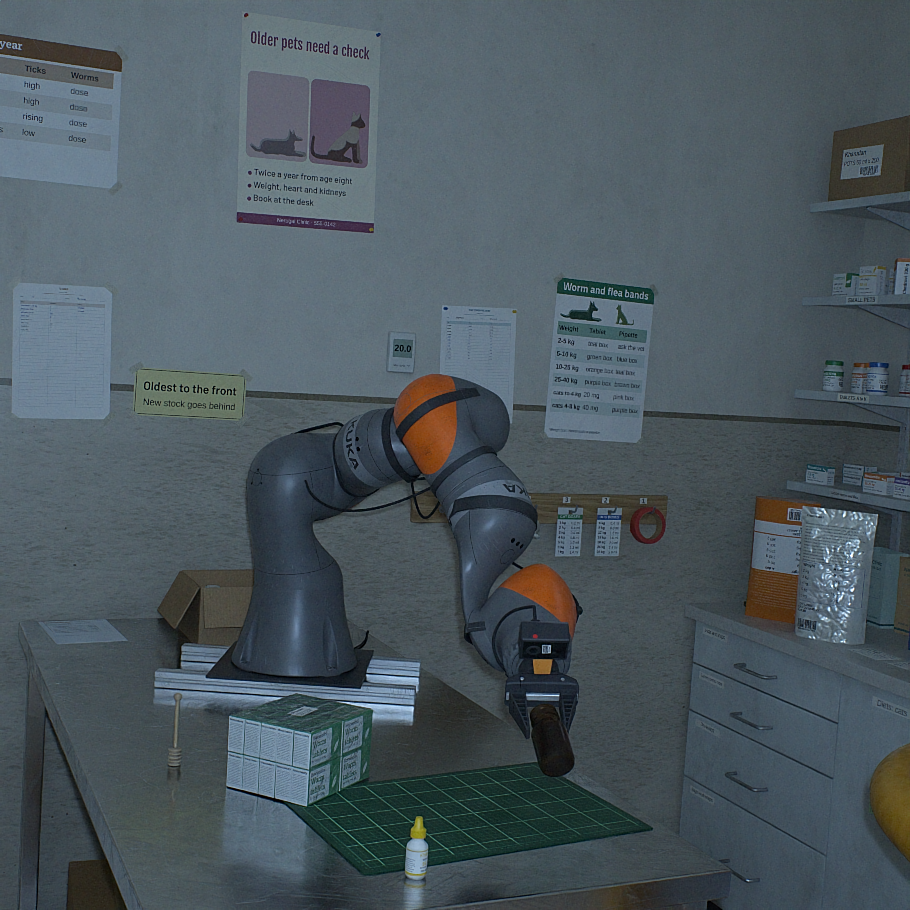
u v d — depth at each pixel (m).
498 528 1.942
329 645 2.379
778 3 3.497
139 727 2.087
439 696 2.400
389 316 3.110
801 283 3.616
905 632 3.301
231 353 2.957
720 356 3.524
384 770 1.952
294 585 2.348
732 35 3.445
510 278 3.236
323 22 2.976
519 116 3.206
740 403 3.566
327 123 3.001
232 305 2.948
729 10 3.434
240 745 1.818
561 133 3.259
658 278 3.418
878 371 3.338
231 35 2.891
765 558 3.344
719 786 3.421
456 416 2.030
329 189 3.018
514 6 3.173
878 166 3.320
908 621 3.294
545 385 3.306
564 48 3.240
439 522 3.199
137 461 2.890
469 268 3.187
